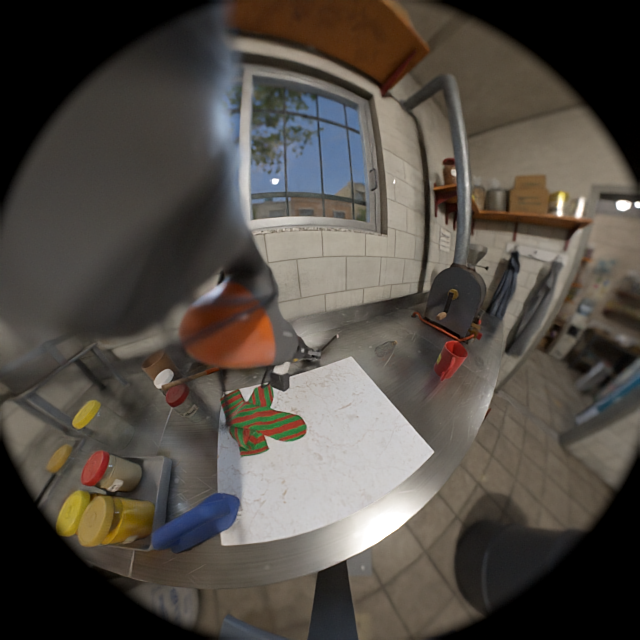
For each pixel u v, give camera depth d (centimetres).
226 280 15.5
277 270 42.0
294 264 43.3
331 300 55.6
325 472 15.0
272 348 17.9
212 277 5.6
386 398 28.6
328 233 42.4
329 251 45.8
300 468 15.6
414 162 34.3
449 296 41.9
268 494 10.3
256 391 31.2
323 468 15.7
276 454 17.8
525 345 40.6
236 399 28.1
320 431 22.9
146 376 27.1
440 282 47.8
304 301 51.1
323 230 41.4
